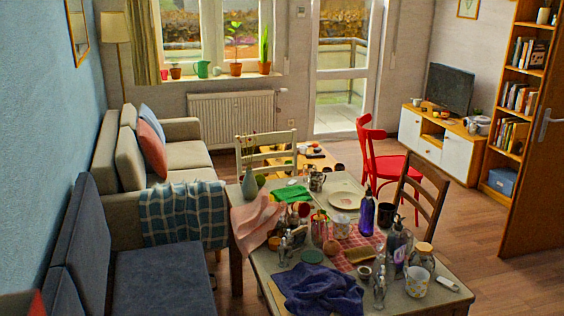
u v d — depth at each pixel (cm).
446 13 459.9
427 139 460.8
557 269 291.3
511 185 363.7
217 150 465.7
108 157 269.6
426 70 503.8
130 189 265.9
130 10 369.9
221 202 269.5
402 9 467.6
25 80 156.3
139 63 386.8
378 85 498.8
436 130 462.5
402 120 488.4
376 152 480.7
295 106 473.9
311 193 231.9
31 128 157.6
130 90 416.1
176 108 435.9
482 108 423.3
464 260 299.4
